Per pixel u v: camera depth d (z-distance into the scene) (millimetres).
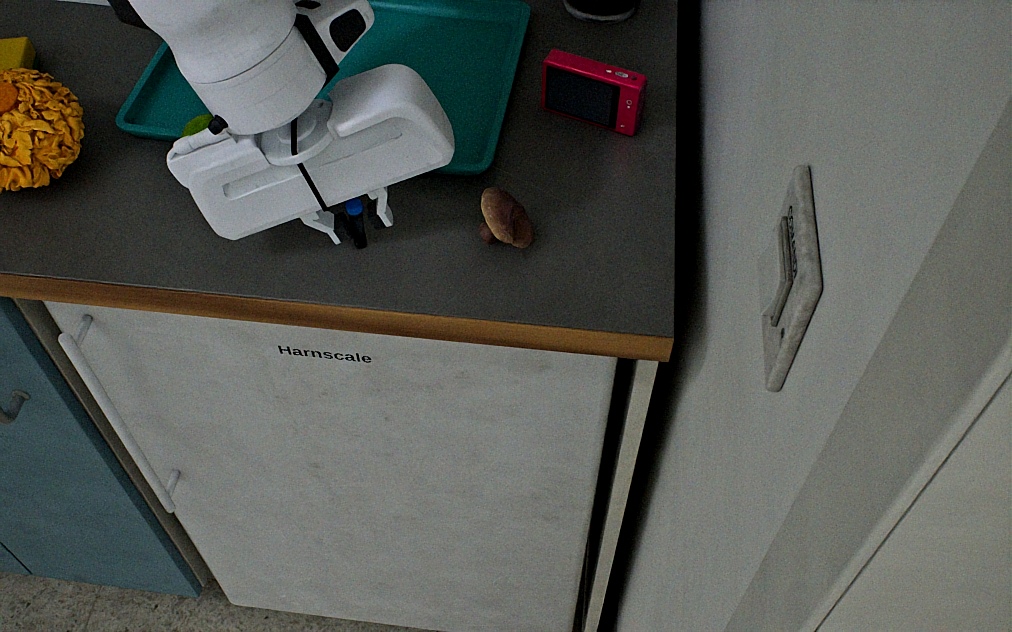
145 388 968
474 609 1351
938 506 283
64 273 767
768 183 565
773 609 423
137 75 920
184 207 811
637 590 1135
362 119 654
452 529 1145
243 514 1188
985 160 243
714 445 672
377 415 952
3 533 1312
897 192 330
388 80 668
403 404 929
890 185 339
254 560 1308
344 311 747
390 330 760
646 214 803
